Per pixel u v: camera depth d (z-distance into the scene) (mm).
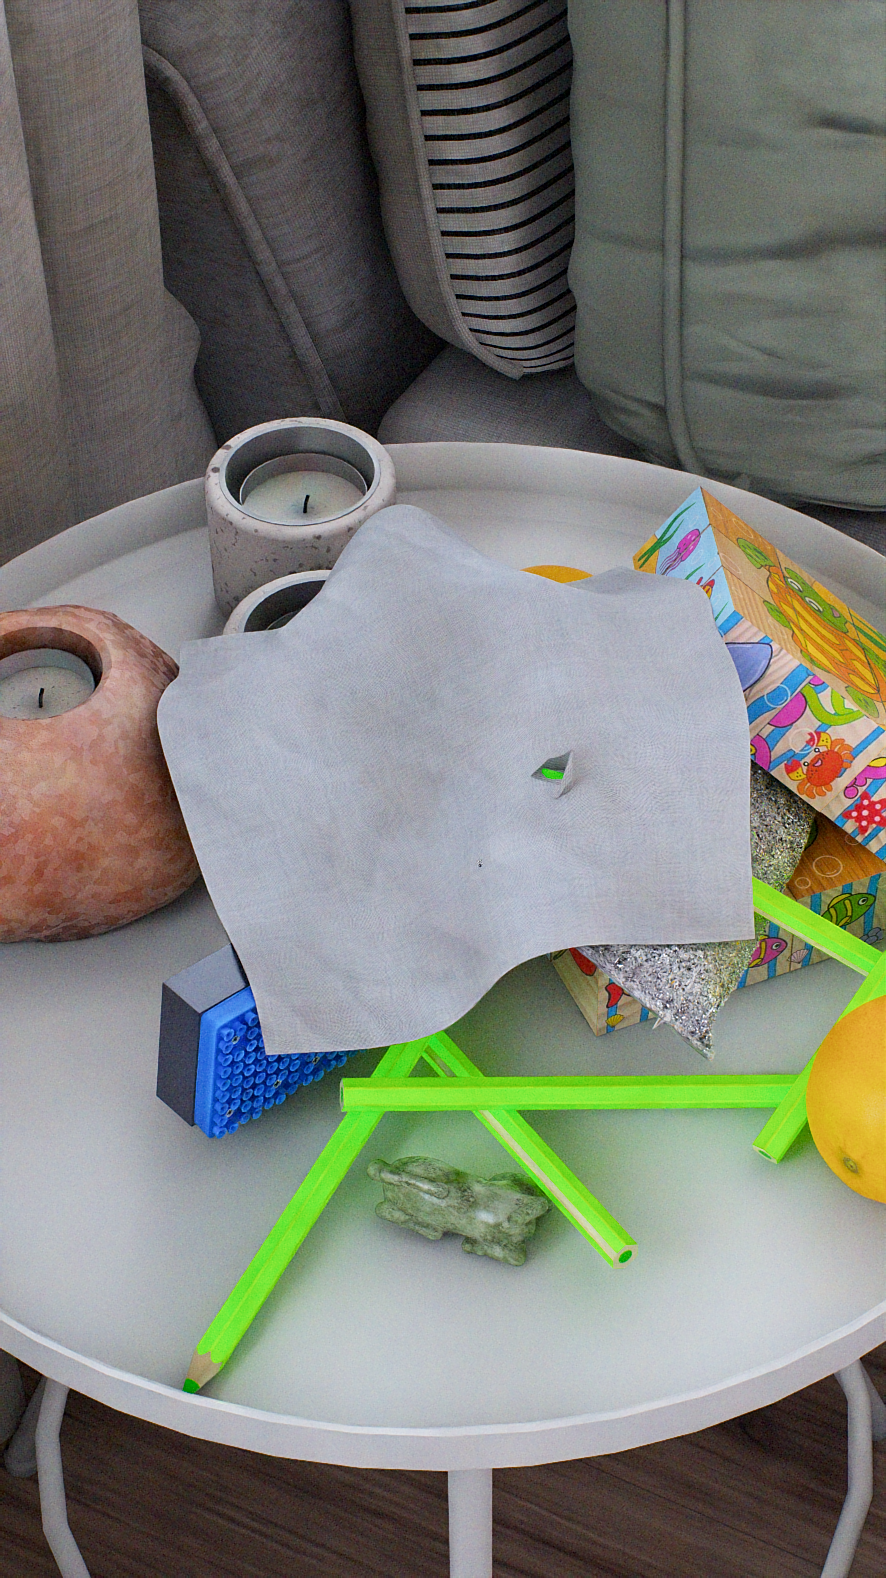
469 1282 948
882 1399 1511
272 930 963
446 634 996
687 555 1039
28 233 1134
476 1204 945
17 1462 1482
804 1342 930
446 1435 880
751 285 1277
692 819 960
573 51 1280
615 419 1349
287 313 1386
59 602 1170
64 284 1251
